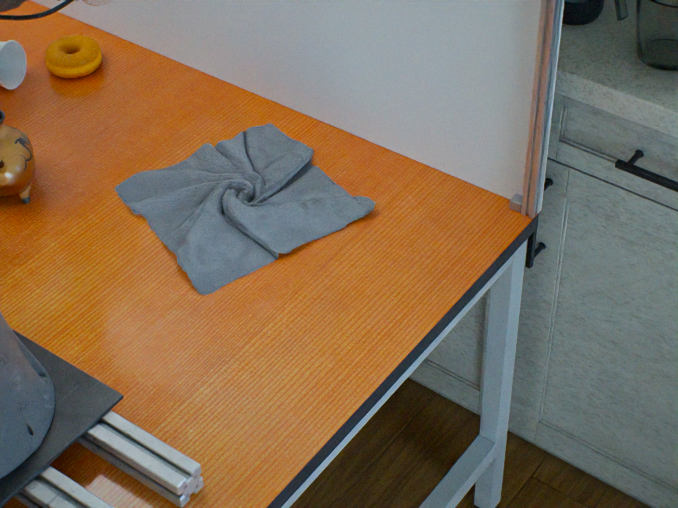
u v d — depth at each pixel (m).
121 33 2.140
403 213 1.779
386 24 1.746
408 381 2.473
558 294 1.969
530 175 1.721
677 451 2.002
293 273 1.692
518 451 2.334
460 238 1.736
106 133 1.943
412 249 1.721
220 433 1.486
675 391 1.927
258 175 1.813
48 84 2.049
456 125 1.776
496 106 1.708
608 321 1.933
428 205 1.791
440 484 2.014
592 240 1.857
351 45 1.813
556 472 2.295
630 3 1.781
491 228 1.750
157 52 2.108
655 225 1.753
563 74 1.660
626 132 1.702
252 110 1.978
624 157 1.729
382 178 1.840
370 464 2.321
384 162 1.868
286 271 1.695
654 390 1.955
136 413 1.514
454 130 1.784
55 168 1.880
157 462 1.406
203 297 1.662
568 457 2.176
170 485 1.387
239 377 1.553
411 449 2.345
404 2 1.702
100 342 1.605
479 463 2.044
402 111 1.827
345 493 2.274
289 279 1.683
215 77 2.050
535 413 2.164
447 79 1.735
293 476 1.436
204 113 1.975
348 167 1.862
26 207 1.813
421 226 1.757
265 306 1.646
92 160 1.892
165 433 1.489
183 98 2.008
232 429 1.491
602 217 1.818
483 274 1.685
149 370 1.566
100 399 1.471
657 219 1.744
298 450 1.464
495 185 1.797
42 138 1.938
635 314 1.887
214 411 1.512
